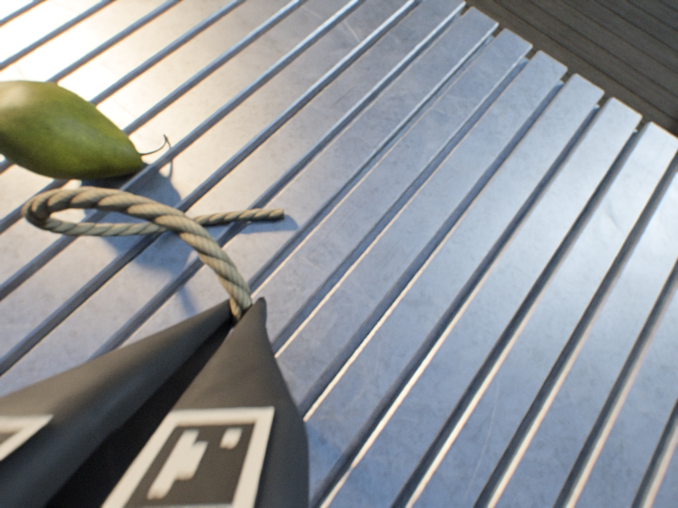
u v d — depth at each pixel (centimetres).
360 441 19.2
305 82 25.2
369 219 22.2
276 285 20.4
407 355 19.7
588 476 18.5
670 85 133.8
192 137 23.6
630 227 23.5
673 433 19.7
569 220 23.3
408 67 28.0
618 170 25.1
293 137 23.7
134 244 20.6
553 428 19.1
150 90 24.0
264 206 23.2
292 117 25.6
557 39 136.9
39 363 18.2
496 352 21.1
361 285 20.8
